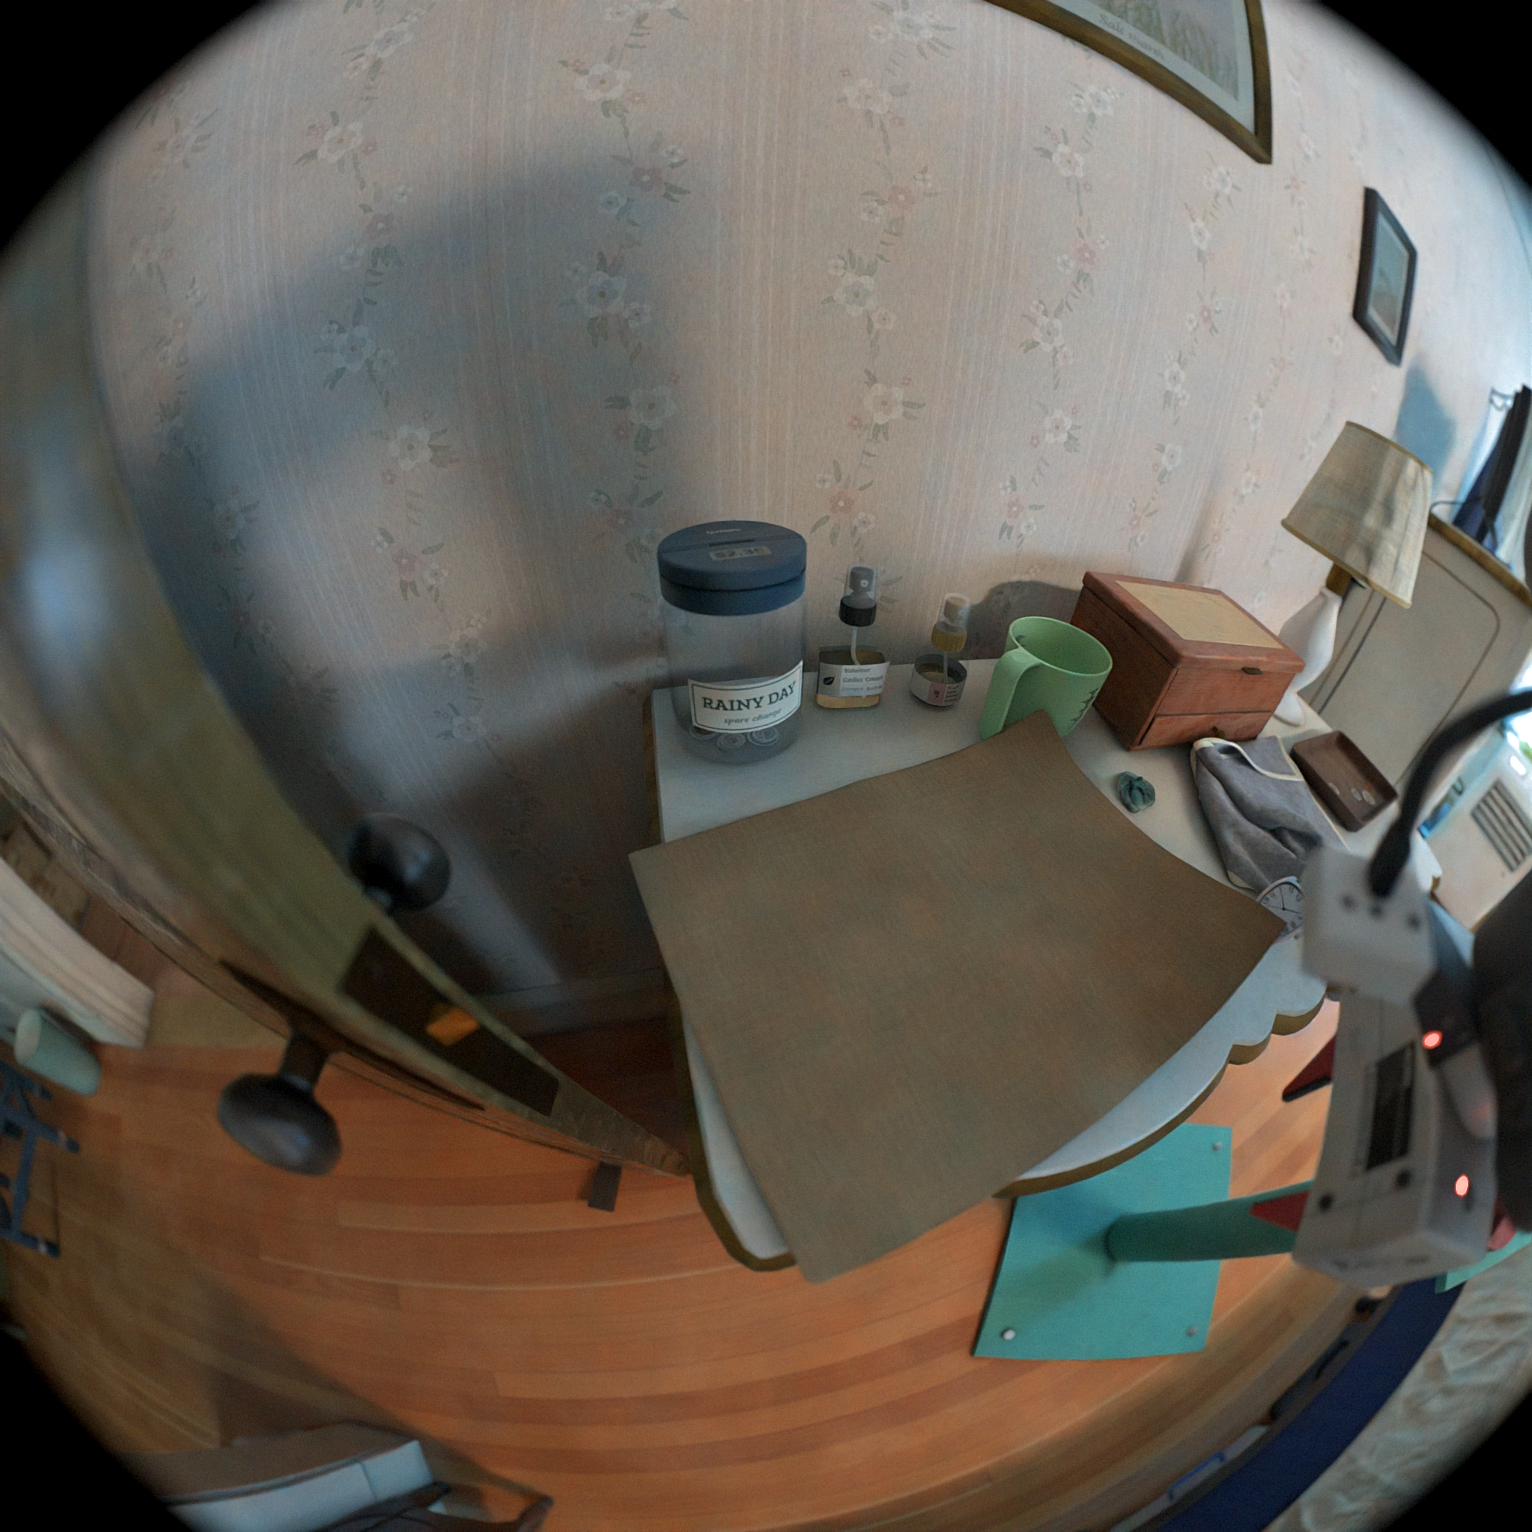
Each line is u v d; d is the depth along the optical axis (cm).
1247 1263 55.4
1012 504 44.3
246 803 8.1
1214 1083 23.6
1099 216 22.9
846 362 32.2
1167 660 36.2
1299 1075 15.1
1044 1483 30.7
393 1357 42.5
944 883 32.4
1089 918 30.8
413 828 19.3
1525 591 25.2
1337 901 8.5
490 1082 18.5
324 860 10.7
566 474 33.4
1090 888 32.4
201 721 6.6
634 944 82.1
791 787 38.6
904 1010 26.9
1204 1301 51.7
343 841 50.4
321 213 11.5
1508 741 77.0
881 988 27.8
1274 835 36.0
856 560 45.4
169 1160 50.9
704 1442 42.8
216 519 23.3
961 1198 20.0
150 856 5.5
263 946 8.4
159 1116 57.2
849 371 32.8
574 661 45.1
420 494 30.3
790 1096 23.7
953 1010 26.9
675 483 36.4
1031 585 52.0
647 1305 61.7
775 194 21.3
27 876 57.8
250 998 20.1
